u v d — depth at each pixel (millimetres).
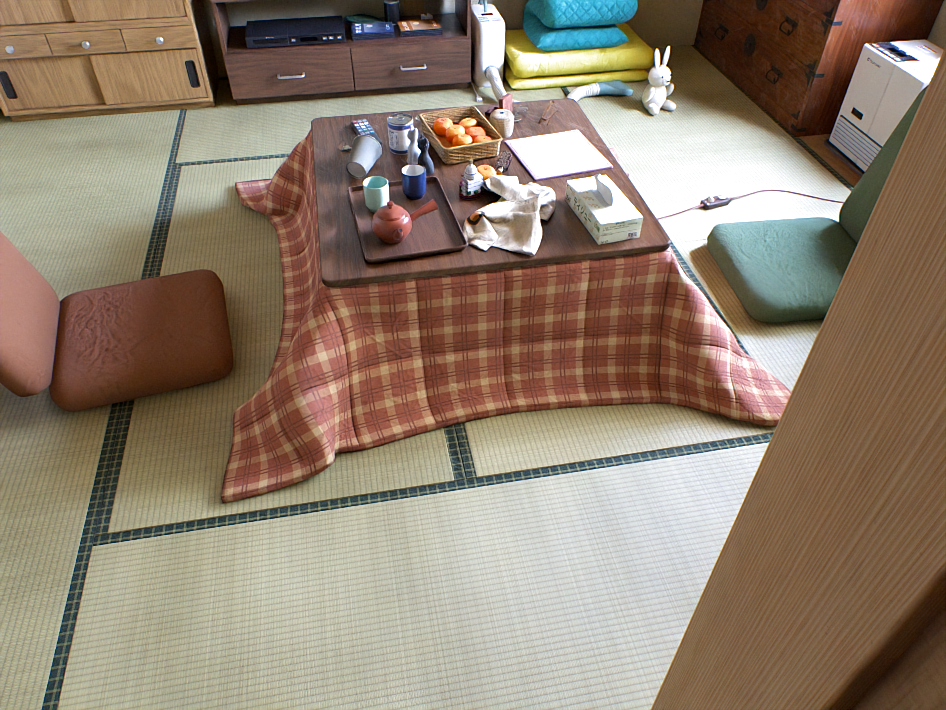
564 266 1841
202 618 1538
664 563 1639
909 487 273
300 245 2484
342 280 1745
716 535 1693
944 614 284
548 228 1910
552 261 1826
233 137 3126
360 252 1827
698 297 1907
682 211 2700
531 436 1910
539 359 1995
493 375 1990
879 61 2749
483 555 1652
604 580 1608
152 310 2129
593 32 3410
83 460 1844
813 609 347
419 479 1806
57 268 2435
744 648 423
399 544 1671
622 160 2997
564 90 3497
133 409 1972
